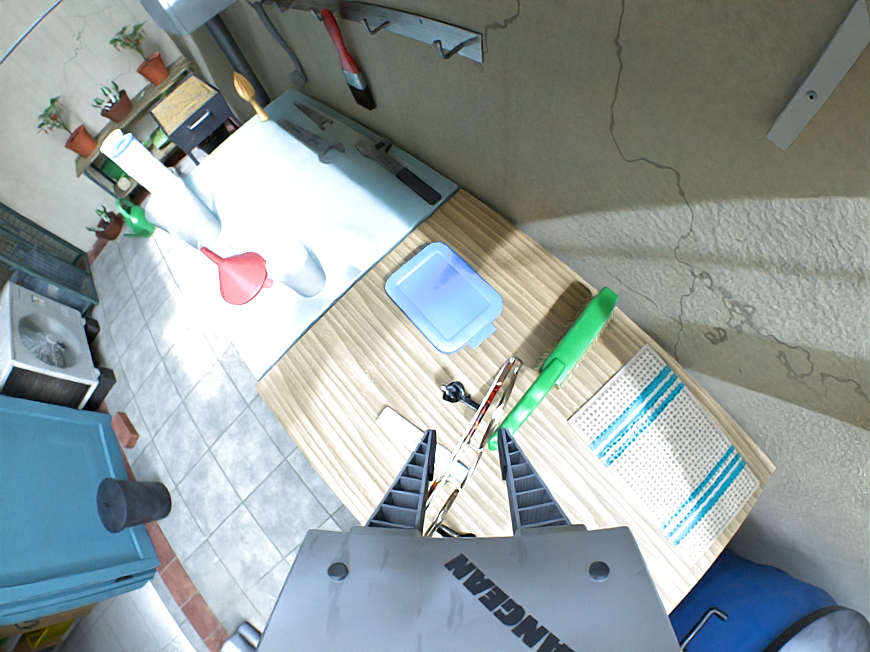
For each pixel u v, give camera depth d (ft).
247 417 4.638
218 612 3.870
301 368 1.863
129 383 5.169
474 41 1.050
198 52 4.188
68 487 3.451
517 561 0.300
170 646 3.740
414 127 1.927
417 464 0.581
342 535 0.342
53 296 4.985
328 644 0.224
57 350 4.492
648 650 0.190
